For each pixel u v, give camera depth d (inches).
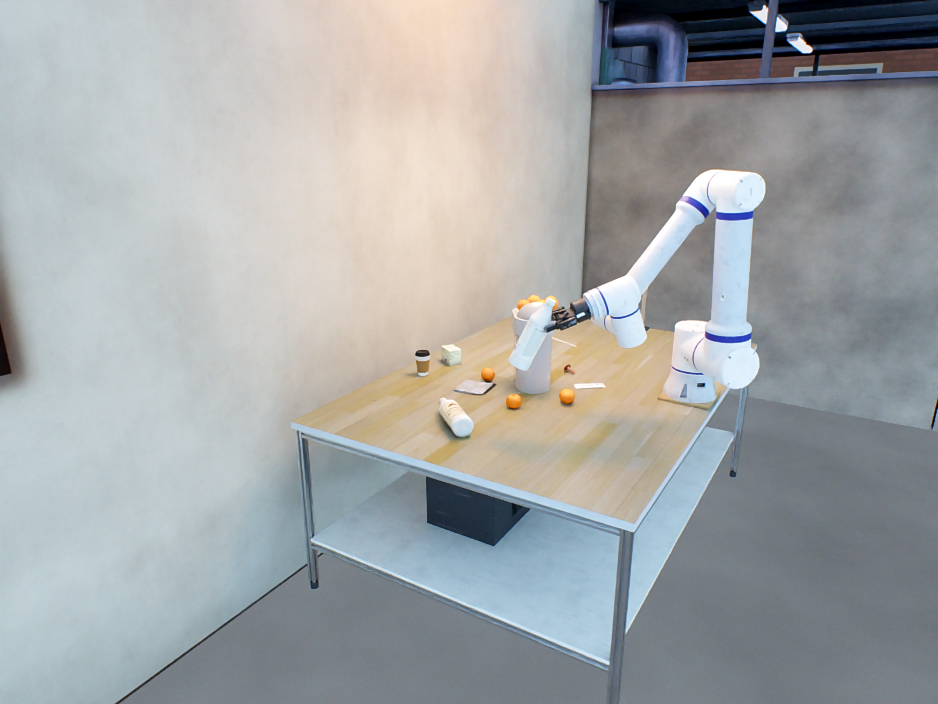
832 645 93.94
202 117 81.64
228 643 95.04
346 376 112.73
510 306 160.26
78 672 79.59
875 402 164.56
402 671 89.90
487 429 94.48
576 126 175.83
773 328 172.50
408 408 101.85
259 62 87.44
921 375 157.86
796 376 172.66
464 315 142.59
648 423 96.08
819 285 164.21
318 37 95.33
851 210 156.44
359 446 91.10
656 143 175.61
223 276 88.09
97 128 71.19
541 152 160.98
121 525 81.28
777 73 390.02
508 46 140.03
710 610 100.95
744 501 130.56
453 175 130.34
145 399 81.27
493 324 154.40
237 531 97.49
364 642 95.06
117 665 83.99
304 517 102.45
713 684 87.46
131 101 73.84
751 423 165.31
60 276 70.43
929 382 157.38
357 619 99.56
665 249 92.37
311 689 87.08
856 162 153.41
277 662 91.57
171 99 77.82
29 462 70.82
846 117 152.13
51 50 66.18
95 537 78.63
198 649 93.97
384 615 100.35
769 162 162.81
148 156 76.56
